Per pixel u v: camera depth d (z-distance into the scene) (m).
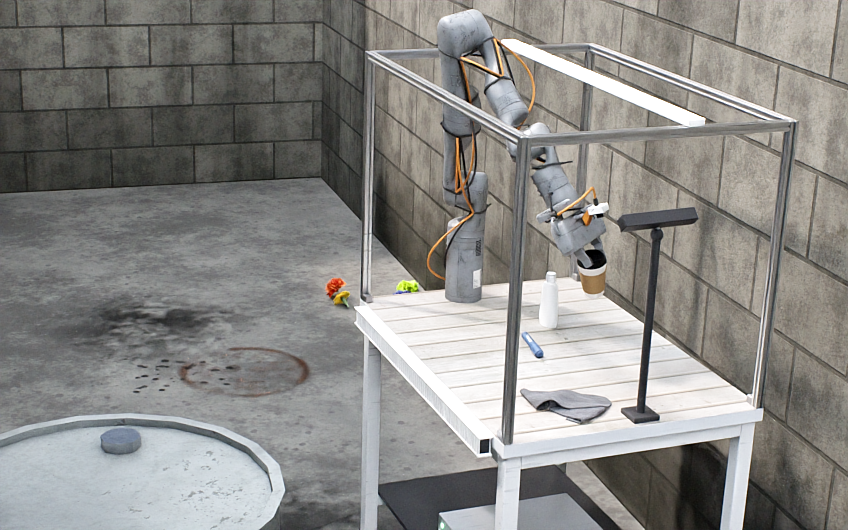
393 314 3.487
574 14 4.269
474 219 3.499
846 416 3.071
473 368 3.186
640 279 3.973
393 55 3.397
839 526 3.126
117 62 6.950
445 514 3.426
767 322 2.967
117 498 2.347
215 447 2.536
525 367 3.202
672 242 3.776
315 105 7.330
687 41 3.621
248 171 7.334
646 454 4.015
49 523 2.262
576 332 3.417
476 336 3.369
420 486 3.769
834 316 3.087
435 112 5.586
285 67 7.216
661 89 3.774
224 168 7.289
